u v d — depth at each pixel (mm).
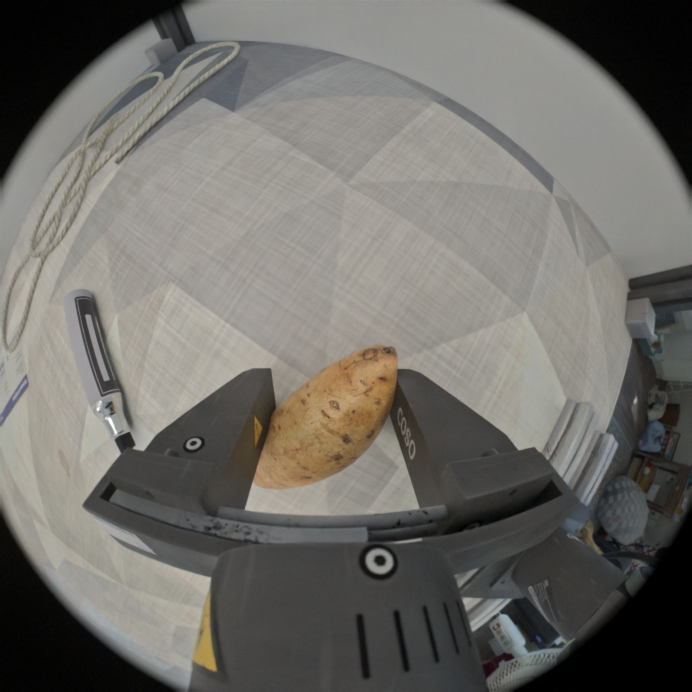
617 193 120
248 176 153
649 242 120
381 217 159
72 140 130
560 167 155
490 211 165
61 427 136
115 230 144
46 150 98
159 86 141
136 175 145
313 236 156
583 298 172
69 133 116
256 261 153
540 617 687
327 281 156
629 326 173
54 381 136
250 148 153
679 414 931
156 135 146
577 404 156
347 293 157
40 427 132
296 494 153
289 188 155
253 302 153
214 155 151
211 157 151
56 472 132
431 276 160
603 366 174
